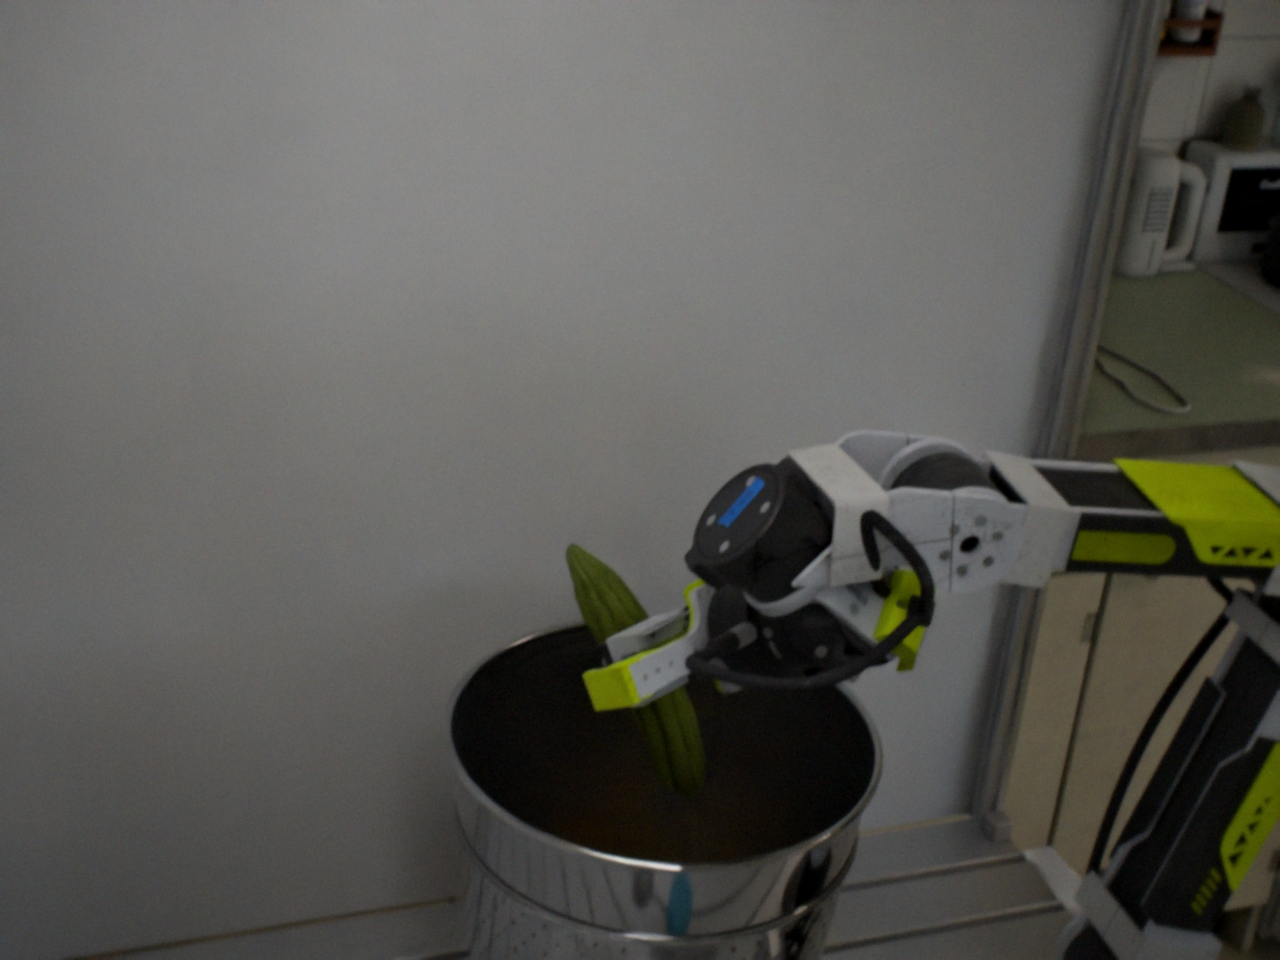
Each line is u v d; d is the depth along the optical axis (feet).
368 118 3.484
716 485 4.138
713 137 3.746
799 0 3.673
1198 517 2.993
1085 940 3.602
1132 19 3.926
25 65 3.232
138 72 3.303
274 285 3.571
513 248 3.707
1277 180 8.728
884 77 3.816
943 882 4.623
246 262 3.531
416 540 3.939
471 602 4.058
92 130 3.322
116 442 3.608
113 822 4.002
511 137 3.598
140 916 4.138
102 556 3.708
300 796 4.138
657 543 4.155
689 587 3.253
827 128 3.825
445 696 4.148
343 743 4.112
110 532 3.690
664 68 3.641
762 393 4.068
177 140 3.381
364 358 3.706
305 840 4.198
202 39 3.315
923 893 4.577
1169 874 3.397
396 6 3.406
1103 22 3.934
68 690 3.819
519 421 3.892
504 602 4.087
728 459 4.117
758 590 2.930
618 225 3.763
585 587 3.385
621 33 3.578
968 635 4.604
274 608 3.896
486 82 3.531
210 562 3.796
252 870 4.186
